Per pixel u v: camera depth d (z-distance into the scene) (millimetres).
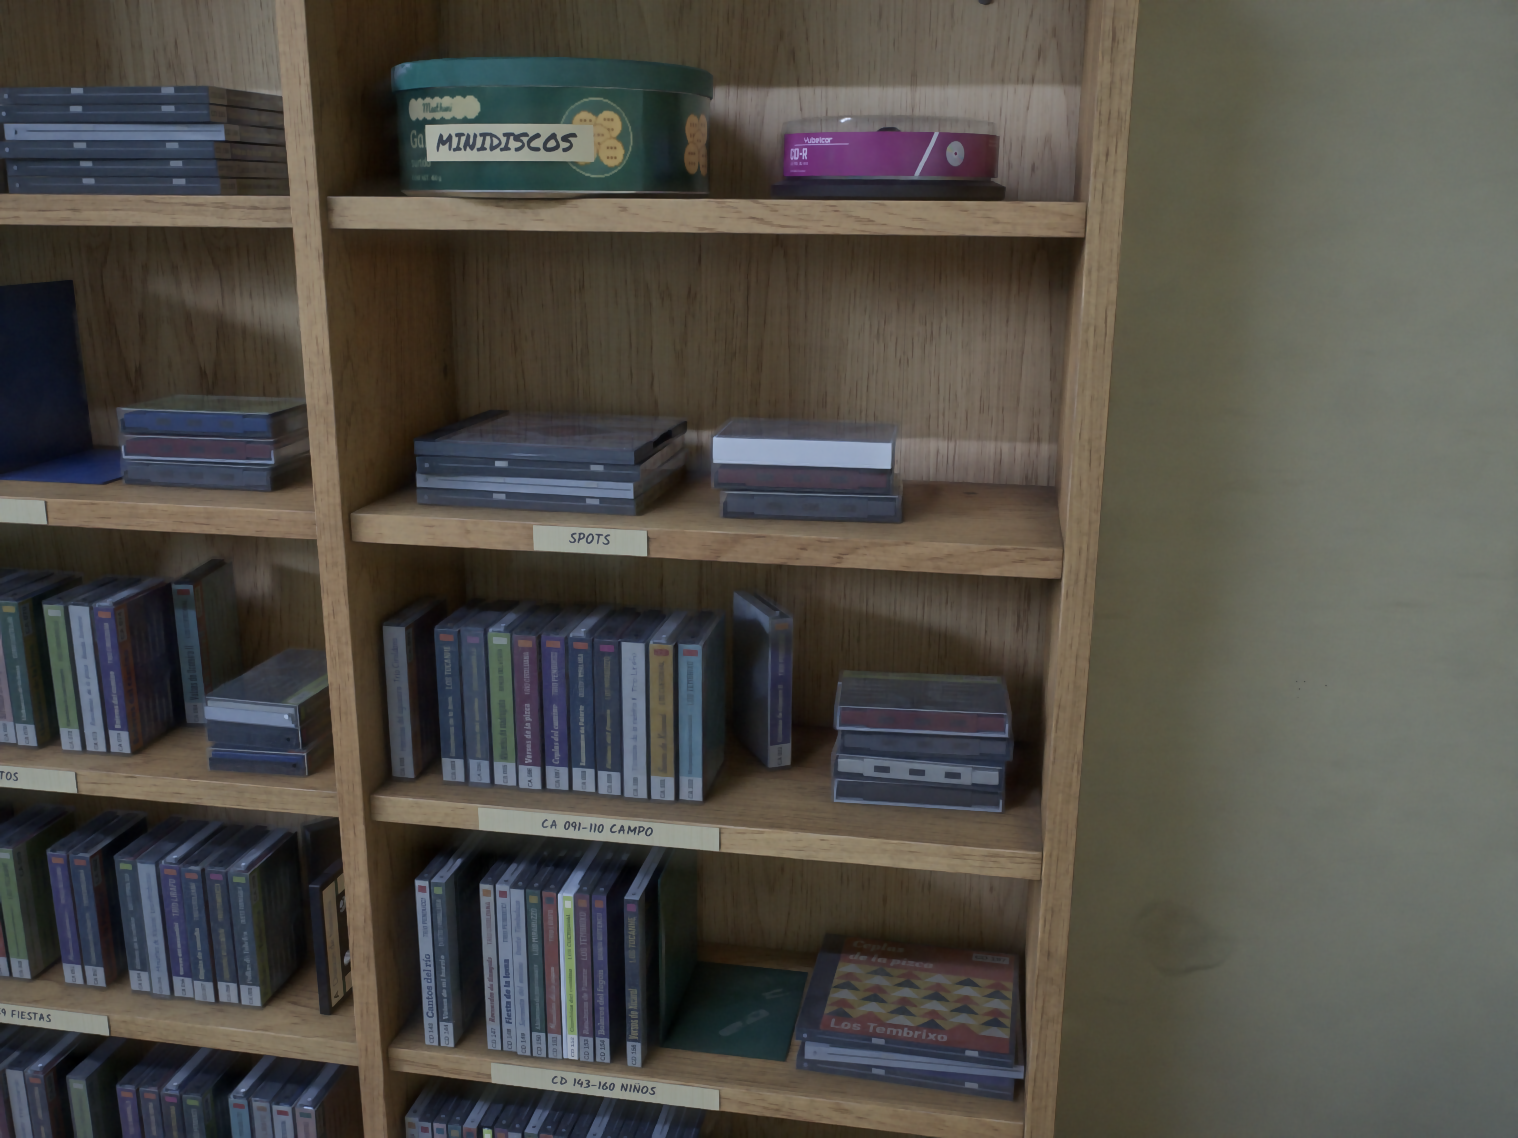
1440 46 826
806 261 918
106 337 1024
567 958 895
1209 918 996
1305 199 861
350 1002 981
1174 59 854
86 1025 970
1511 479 882
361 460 846
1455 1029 984
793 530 797
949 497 888
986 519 828
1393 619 918
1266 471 908
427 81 754
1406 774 943
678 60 900
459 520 821
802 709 1002
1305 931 985
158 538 1060
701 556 799
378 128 844
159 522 857
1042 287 896
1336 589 920
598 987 898
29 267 1021
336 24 785
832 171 760
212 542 1053
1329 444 897
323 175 780
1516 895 951
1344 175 854
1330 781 954
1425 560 905
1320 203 861
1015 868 814
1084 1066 1044
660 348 951
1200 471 916
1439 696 926
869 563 782
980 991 944
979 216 723
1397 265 862
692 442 965
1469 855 950
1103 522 936
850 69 882
